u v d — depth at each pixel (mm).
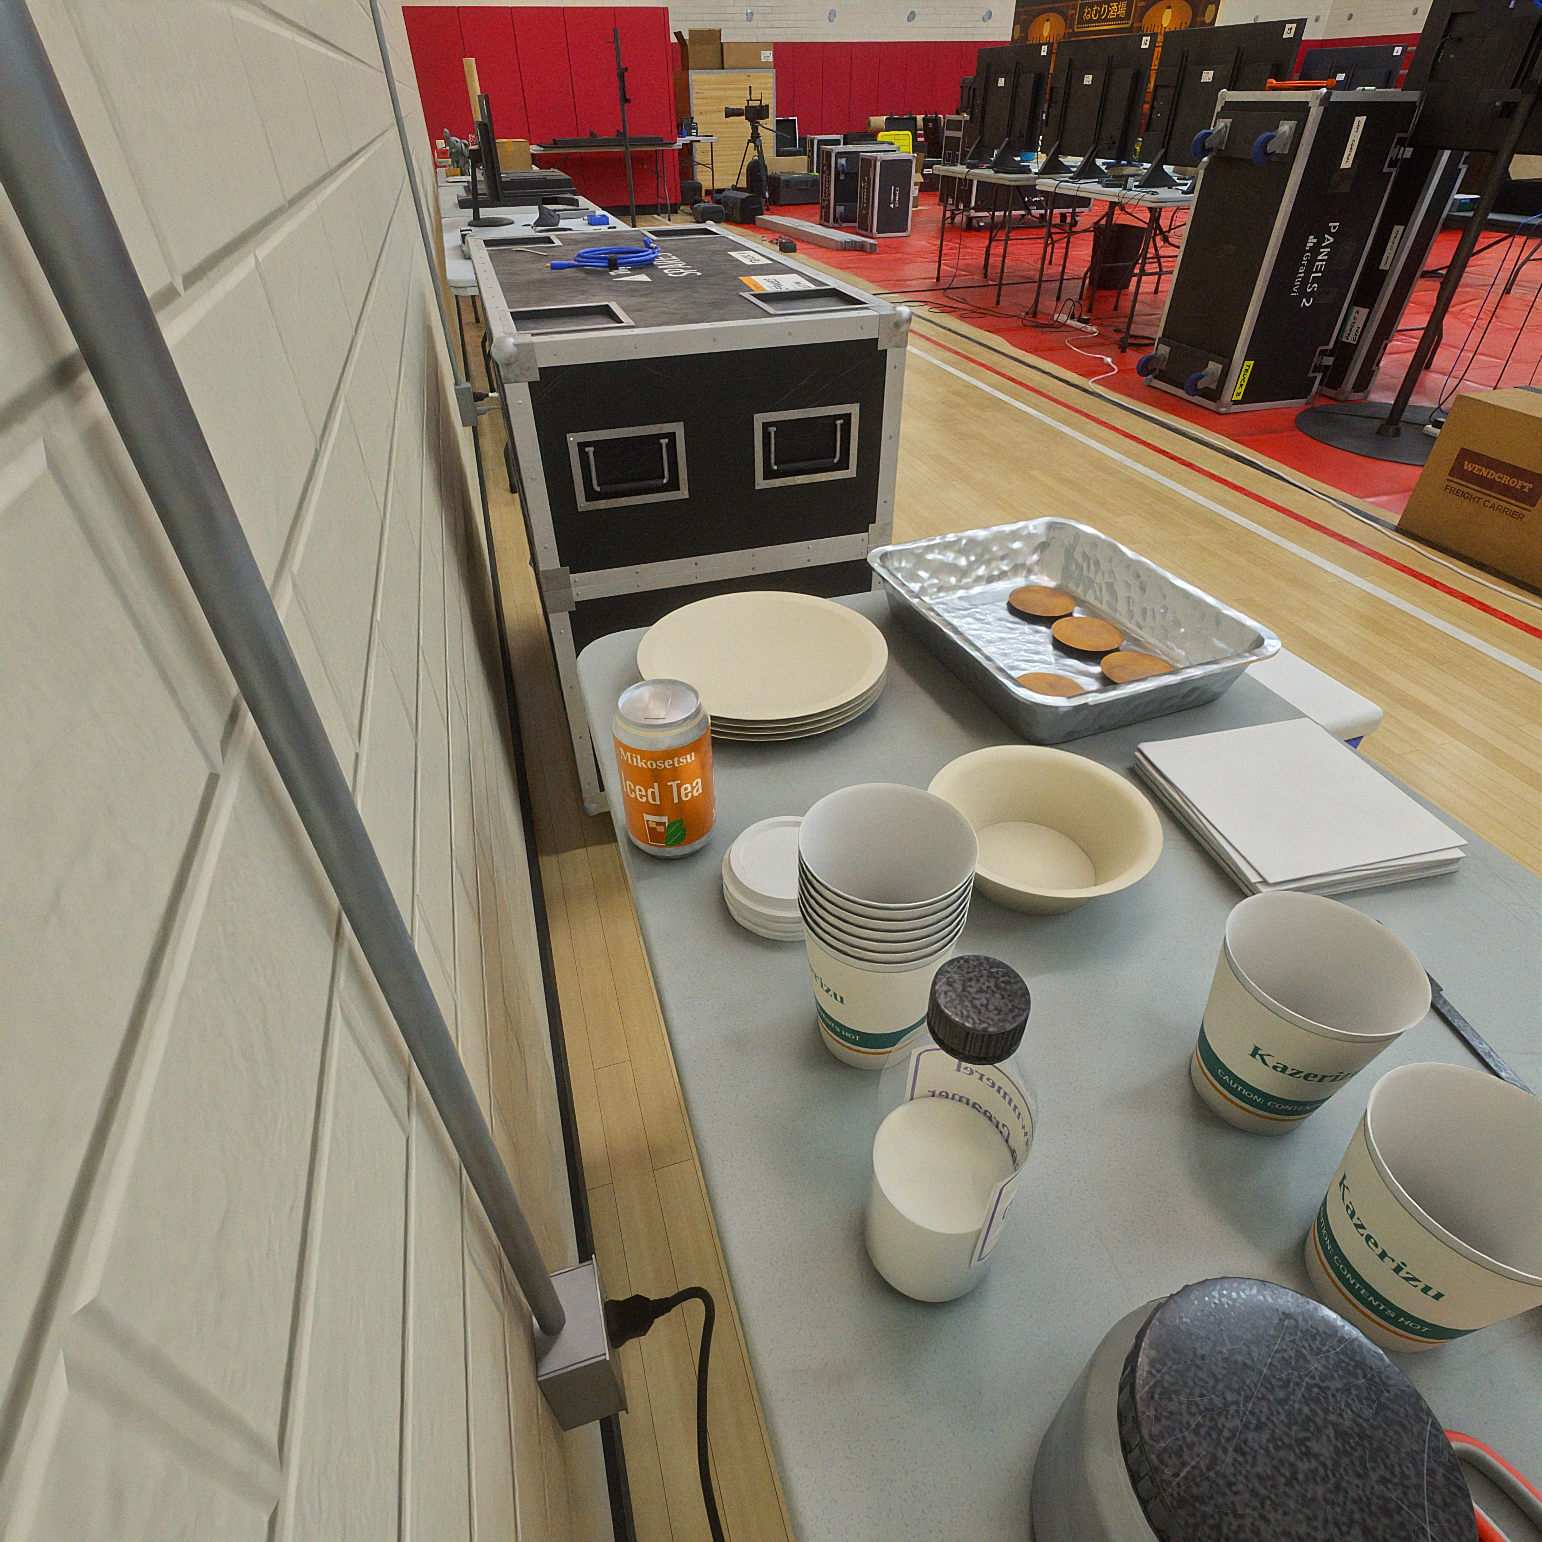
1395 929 563
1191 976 536
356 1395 260
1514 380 4255
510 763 1607
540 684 2186
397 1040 391
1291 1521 232
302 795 289
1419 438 3562
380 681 522
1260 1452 244
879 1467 347
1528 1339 379
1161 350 4099
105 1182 161
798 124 17416
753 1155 450
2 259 190
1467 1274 315
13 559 172
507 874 1093
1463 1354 375
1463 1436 343
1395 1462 242
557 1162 988
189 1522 165
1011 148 5843
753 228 9444
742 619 851
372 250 993
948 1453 350
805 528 1354
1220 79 4169
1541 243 5800
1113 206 4985
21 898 153
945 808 438
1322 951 449
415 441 1042
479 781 982
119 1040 174
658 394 1170
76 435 208
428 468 1144
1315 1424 249
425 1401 325
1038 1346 380
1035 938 562
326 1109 283
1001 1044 288
